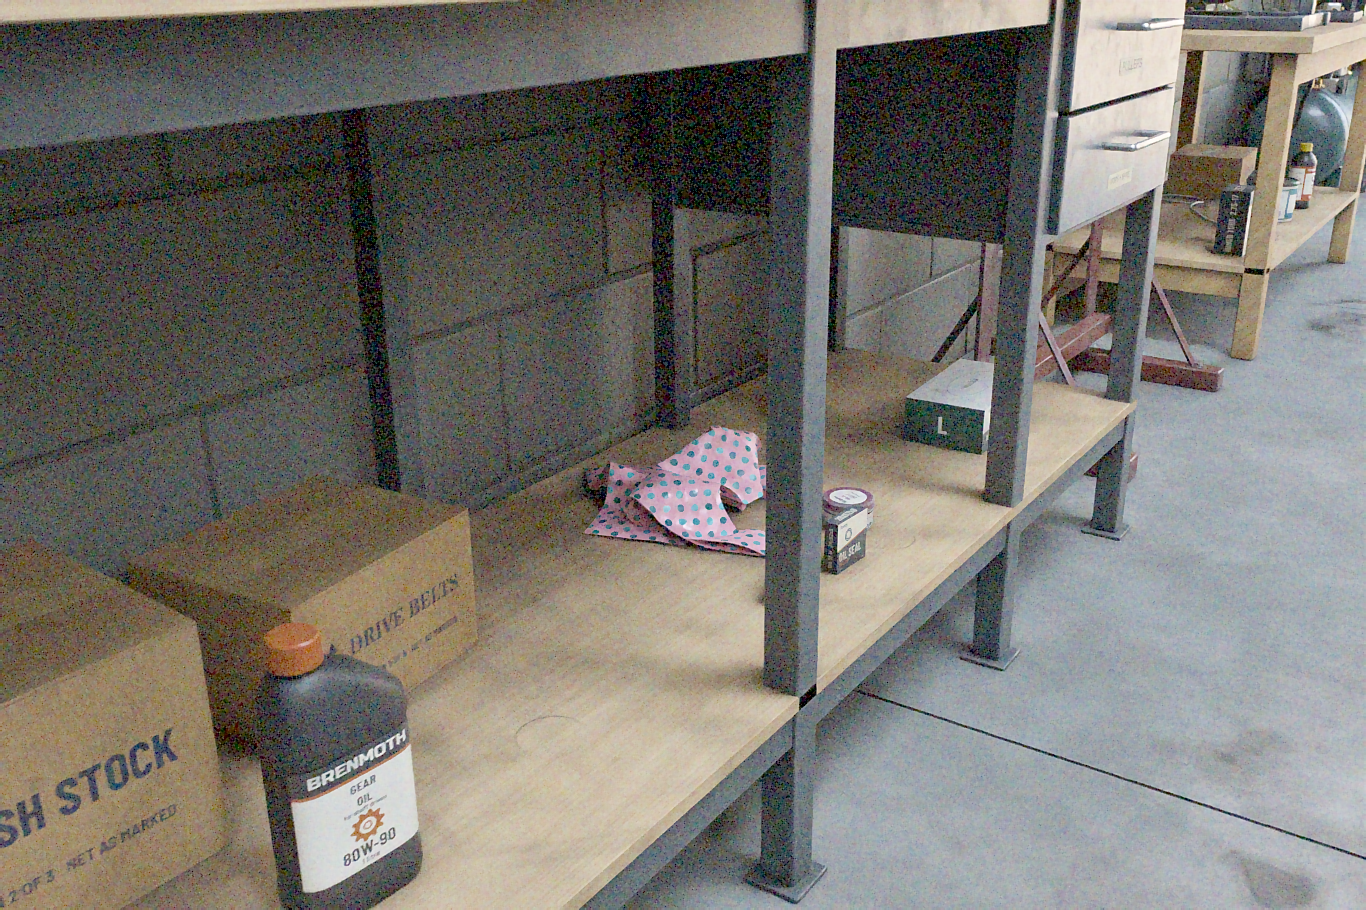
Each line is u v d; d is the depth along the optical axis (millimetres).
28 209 1145
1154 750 1529
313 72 633
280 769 879
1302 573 1964
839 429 1912
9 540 1187
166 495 1317
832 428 1916
